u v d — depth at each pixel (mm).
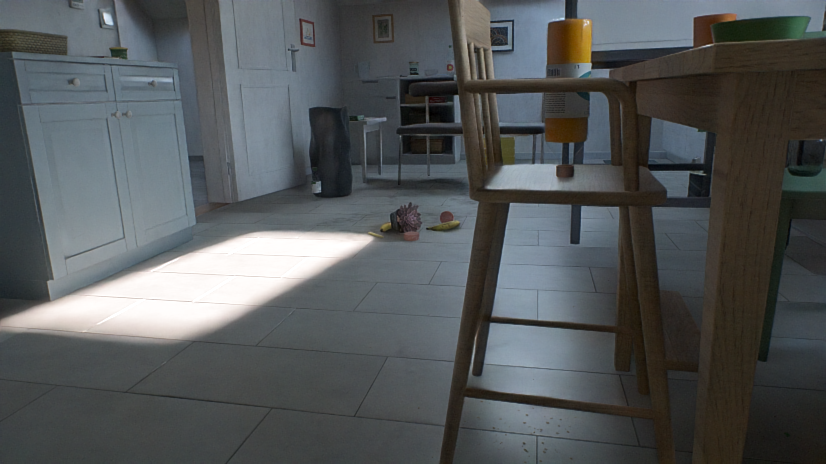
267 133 4116
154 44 6449
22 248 2042
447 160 5592
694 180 3388
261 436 1203
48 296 2066
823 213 1342
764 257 603
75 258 2137
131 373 1502
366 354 1566
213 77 3715
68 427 1260
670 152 5092
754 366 634
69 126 2101
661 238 2644
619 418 1224
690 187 3426
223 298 2044
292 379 1441
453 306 1894
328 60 5648
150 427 1250
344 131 3930
